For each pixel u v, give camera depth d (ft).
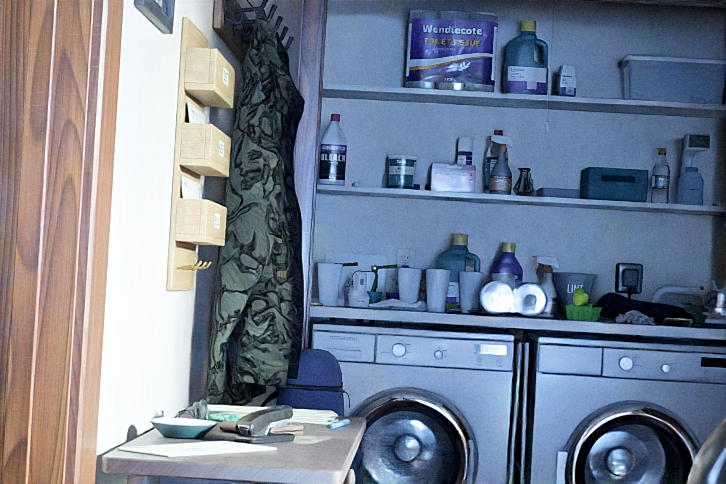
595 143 21.648
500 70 21.714
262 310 11.307
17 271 7.441
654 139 21.623
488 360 19.187
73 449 7.464
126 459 7.901
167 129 9.797
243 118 11.408
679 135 21.614
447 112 21.723
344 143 21.044
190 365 11.340
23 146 7.455
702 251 21.564
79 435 7.473
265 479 7.874
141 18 8.739
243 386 11.652
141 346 9.314
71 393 7.471
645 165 21.618
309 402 13.274
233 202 11.320
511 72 20.941
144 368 9.457
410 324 21.666
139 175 8.944
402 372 19.229
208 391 11.272
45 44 7.464
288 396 13.292
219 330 11.200
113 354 8.481
